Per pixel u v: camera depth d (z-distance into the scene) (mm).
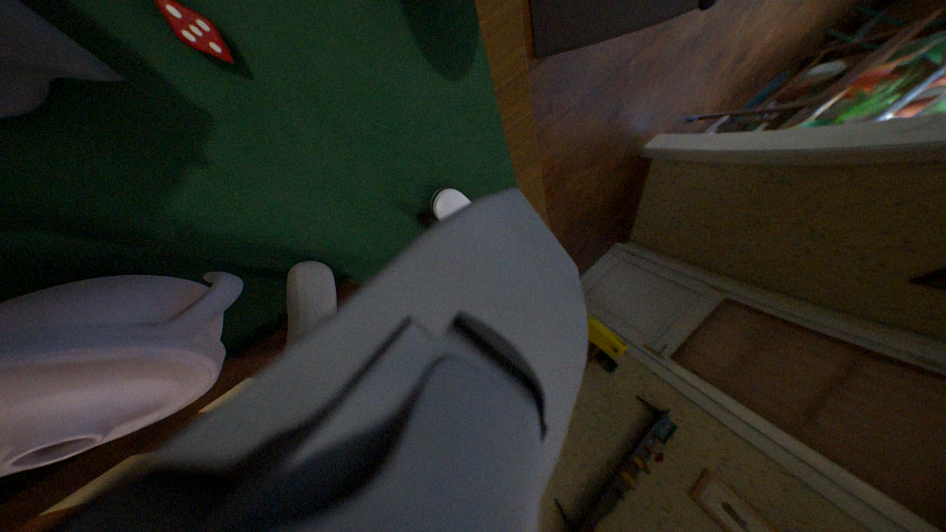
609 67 1257
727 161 1591
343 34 185
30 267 177
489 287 64
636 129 1718
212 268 210
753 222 1725
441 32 216
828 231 1541
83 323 149
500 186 343
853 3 2804
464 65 237
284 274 238
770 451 1476
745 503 1396
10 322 145
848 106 2255
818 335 1722
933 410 1477
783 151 1431
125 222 180
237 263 215
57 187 166
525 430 60
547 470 68
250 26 166
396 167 245
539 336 73
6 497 230
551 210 1608
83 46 150
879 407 1493
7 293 179
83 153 163
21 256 174
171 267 199
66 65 137
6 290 179
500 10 236
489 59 249
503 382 65
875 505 1354
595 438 1707
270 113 183
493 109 276
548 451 69
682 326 1968
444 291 56
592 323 1482
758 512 1387
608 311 2255
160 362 148
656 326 2033
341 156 215
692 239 2110
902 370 1559
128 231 182
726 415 1590
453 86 240
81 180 167
